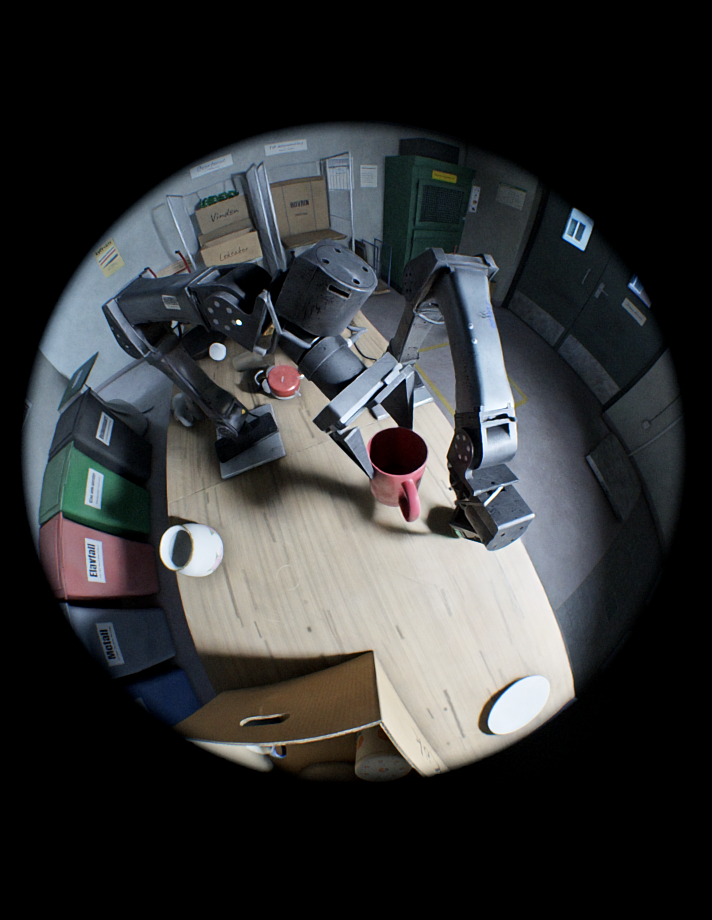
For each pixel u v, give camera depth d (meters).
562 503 1.324
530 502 1.350
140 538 1.291
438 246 2.020
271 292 0.166
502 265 2.016
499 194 1.329
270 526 0.495
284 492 0.531
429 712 0.292
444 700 0.304
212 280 0.172
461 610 0.399
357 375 0.216
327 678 0.307
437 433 0.591
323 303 0.154
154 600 1.094
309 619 0.405
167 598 1.113
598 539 1.160
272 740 0.138
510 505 0.226
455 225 1.787
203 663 0.341
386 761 0.161
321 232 1.685
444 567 0.443
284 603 0.419
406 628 0.391
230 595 0.423
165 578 1.175
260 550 0.471
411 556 0.458
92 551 0.713
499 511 0.223
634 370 1.175
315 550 0.470
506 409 0.218
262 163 0.748
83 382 0.933
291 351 0.213
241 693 0.294
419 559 0.454
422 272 0.229
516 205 1.274
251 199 1.329
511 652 0.338
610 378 1.505
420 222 1.708
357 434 0.210
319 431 0.604
